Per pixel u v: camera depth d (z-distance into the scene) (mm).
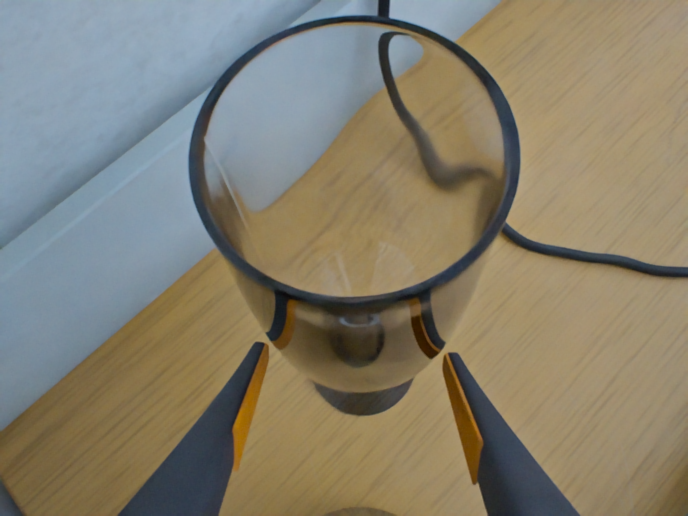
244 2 238
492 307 290
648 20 351
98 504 266
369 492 261
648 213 304
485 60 347
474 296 292
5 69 180
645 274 292
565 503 96
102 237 229
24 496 269
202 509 93
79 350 280
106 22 196
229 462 113
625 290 289
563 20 355
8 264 204
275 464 268
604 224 303
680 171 312
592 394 271
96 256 235
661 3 356
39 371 266
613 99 332
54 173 227
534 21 356
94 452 274
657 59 340
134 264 261
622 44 346
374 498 260
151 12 206
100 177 216
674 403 268
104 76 211
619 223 303
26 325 233
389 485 262
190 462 102
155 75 230
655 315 284
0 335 225
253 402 135
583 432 265
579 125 326
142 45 214
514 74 342
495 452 110
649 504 253
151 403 282
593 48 346
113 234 233
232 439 115
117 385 286
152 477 98
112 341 295
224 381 284
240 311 297
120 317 287
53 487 270
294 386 281
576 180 314
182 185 244
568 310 287
